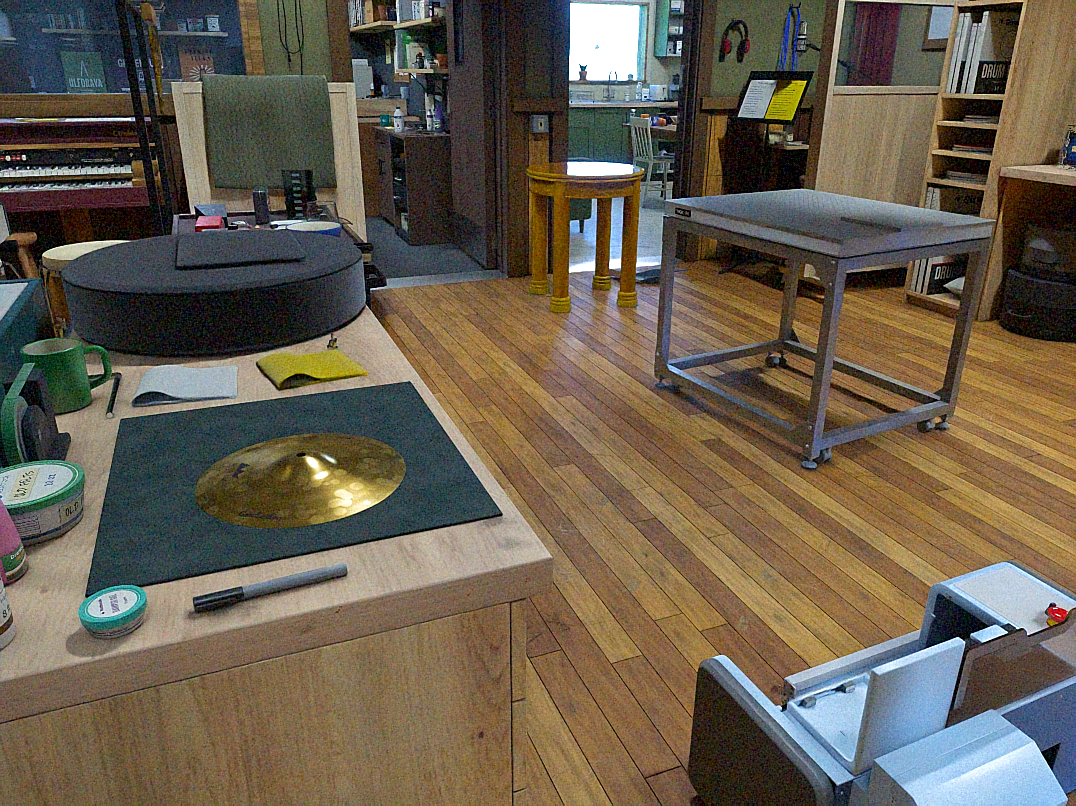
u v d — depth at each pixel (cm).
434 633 83.6
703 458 283.6
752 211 292.6
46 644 72.4
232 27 817.9
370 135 713.8
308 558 85.4
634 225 448.6
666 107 962.5
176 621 75.6
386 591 80.1
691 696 175.7
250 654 76.4
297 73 441.5
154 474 101.9
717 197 324.5
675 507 251.7
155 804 78.1
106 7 773.2
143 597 75.0
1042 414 322.5
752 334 417.8
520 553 86.6
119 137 387.5
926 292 461.4
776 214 286.8
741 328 427.4
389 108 714.3
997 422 314.7
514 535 89.9
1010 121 404.3
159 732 75.6
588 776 155.6
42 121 375.0
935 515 248.3
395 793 89.2
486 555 86.2
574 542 232.6
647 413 320.5
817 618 201.1
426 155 600.7
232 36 820.7
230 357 144.4
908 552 229.0
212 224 227.5
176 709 75.4
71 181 374.4
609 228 489.0
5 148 368.7
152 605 77.8
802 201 316.1
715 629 196.8
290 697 79.7
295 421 117.5
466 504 95.5
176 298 139.7
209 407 122.1
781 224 268.1
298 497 95.0
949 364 299.1
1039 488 264.9
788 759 120.5
